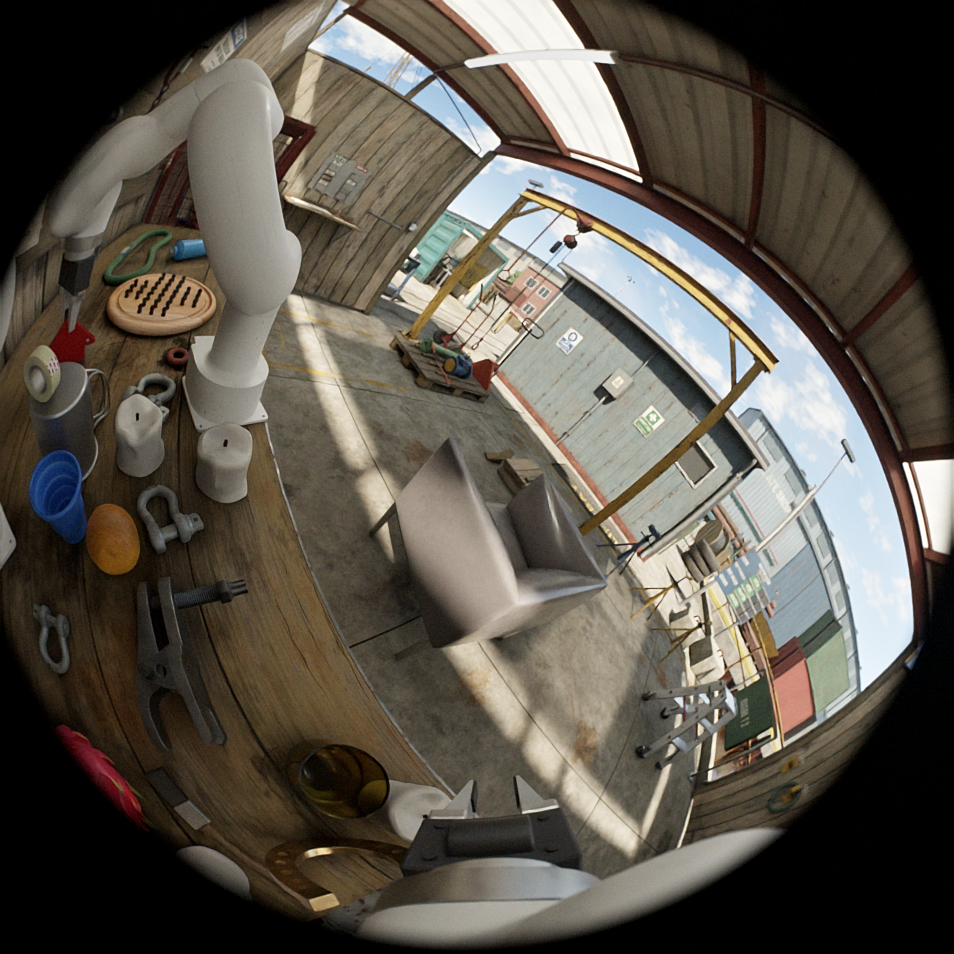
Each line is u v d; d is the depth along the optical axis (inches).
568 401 193.92
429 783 8.31
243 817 2.64
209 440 10.83
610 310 173.12
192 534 9.59
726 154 24.60
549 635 72.11
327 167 72.32
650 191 61.20
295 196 76.00
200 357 12.56
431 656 49.39
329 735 8.09
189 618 7.64
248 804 3.35
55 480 3.73
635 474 168.43
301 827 3.69
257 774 4.80
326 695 9.44
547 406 202.92
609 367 176.72
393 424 94.09
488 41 24.17
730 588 138.08
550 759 42.33
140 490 8.75
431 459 49.43
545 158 81.76
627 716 63.13
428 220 117.34
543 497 60.15
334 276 118.09
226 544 11.00
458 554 39.33
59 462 3.90
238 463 11.28
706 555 235.82
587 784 38.91
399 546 63.75
